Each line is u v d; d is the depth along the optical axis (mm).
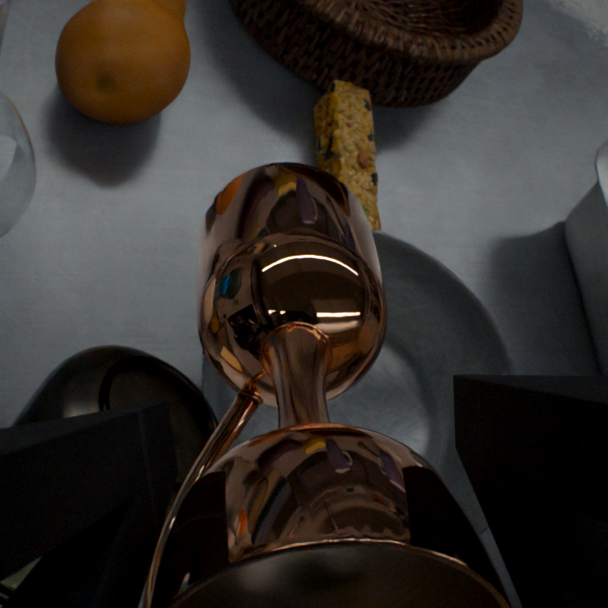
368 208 395
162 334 360
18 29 395
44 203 362
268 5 427
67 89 359
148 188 387
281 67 453
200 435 244
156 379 244
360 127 413
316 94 454
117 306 357
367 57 427
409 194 450
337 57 430
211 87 427
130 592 80
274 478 80
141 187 386
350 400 380
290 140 433
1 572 54
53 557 77
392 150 459
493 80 524
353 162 403
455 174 471
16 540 57
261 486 80
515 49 549
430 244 441
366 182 401
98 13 341
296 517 73
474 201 468
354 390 383
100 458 76
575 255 469
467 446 95
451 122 489
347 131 410
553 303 461
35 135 374
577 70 571
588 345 459
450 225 453
